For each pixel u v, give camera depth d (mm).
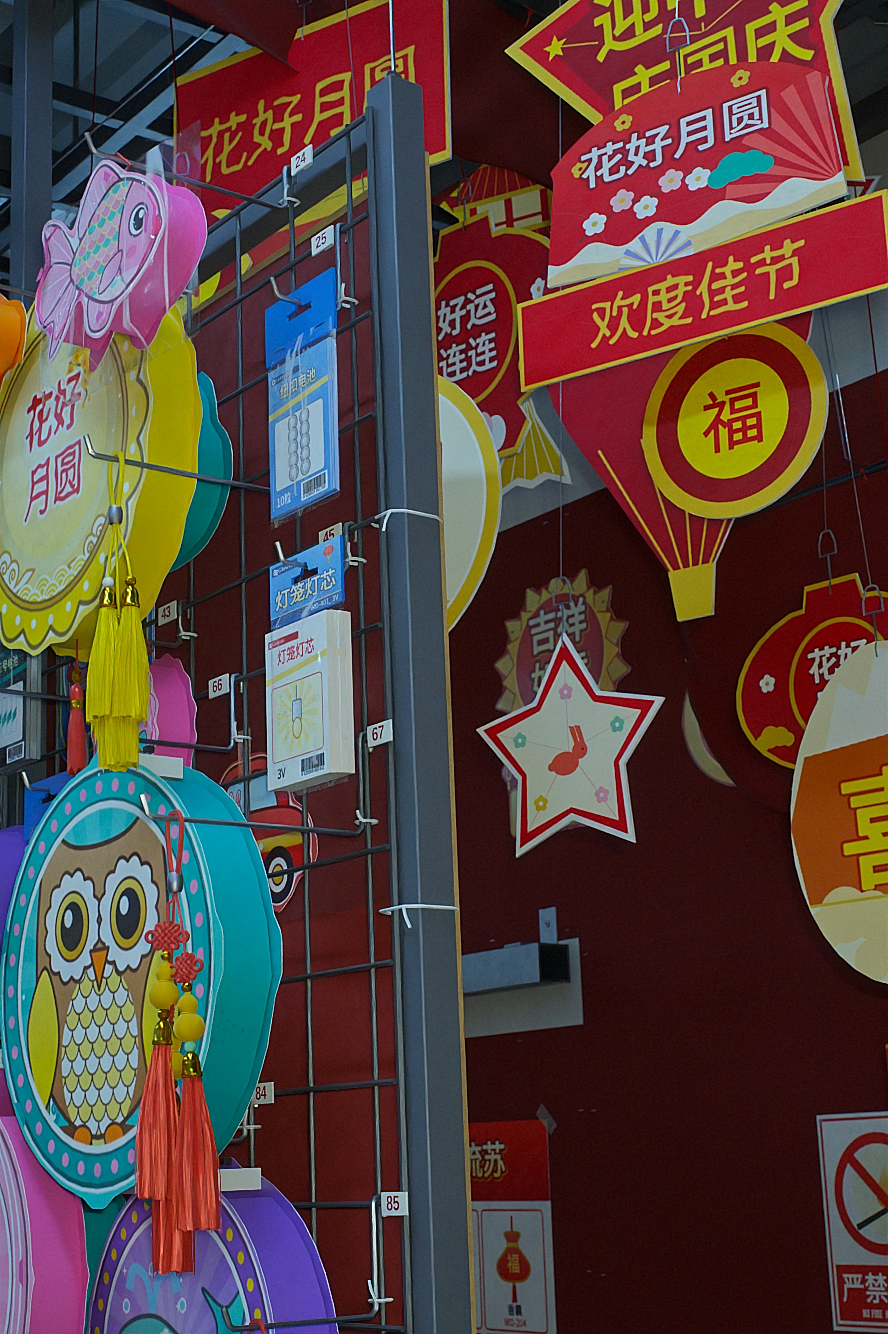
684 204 1546
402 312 1386
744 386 1552
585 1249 3070
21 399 1564
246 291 1612
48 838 1437
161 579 1441
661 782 3057
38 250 1910
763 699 1991
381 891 1369
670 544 1867
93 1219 1480
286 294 1562
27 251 1902
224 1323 1276
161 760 1376
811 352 1522
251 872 1297
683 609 1848
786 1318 2737
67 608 1459
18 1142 1442
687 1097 2935
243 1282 1264
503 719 1834
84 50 4487
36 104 1945
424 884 1291
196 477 1390
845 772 1746
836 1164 2697
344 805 1416
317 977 1350
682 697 3042
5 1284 1409
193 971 1198
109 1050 1334
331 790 1432
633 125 1587
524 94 2311
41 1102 1398
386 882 1366
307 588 1343
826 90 1491
